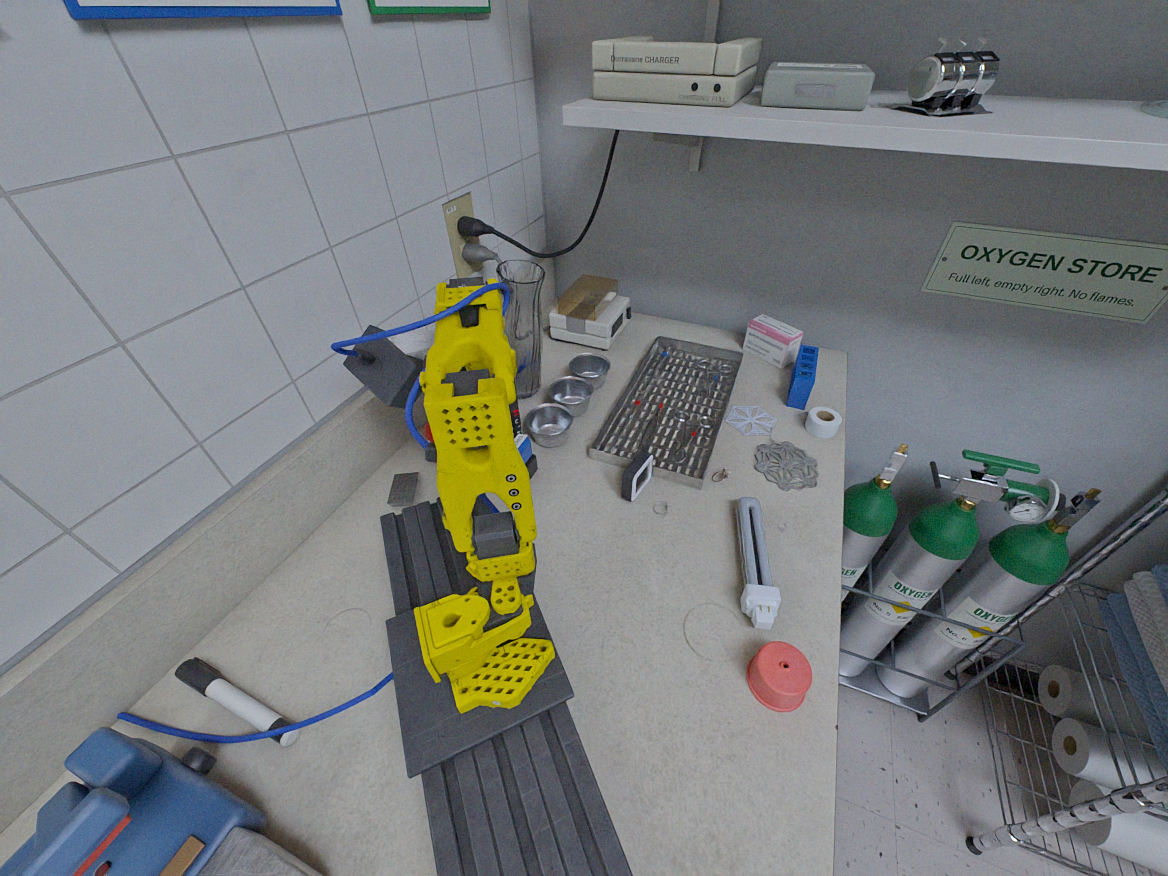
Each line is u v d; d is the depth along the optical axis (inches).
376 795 15.11
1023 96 23.36
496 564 14.90
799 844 14.22
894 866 40.49
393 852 14.09
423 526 20.96
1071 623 43.09
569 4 28.43
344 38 18.69
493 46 26.70
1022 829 36.16
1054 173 25.15
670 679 17.71
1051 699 43.11
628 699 17.20
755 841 14.27
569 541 22.29
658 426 28.33
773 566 21.29
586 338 34.25
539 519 23.25
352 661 18.21
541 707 15.32
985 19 22.72
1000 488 31.75
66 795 12.04
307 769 15.63
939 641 41.52
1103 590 38.68
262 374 19.04
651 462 24.16
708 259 34.83
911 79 19.32
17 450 13.10
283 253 18.60
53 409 13.57
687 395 30.59
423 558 19.74
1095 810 30.85
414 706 15.35
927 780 44.99
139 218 14.27
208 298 16.54
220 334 17.20
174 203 14.97
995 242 27.80
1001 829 38.00
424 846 14.19
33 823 14.60
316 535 22.56
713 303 36.81
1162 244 25.22
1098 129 17.07
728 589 20.45
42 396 13.29
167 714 16.85
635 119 20.49
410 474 24.88
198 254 15.93
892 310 32.31
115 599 15.87
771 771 15.58
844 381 31.80
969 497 33.34
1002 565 34.63
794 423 28.60
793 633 19.01
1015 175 25.77
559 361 33.62
